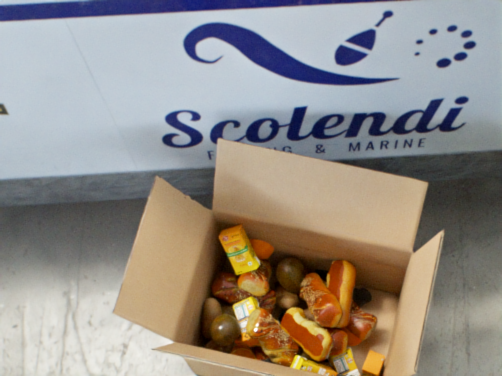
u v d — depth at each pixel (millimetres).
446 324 1938
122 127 1695
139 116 1658
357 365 1894
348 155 1889
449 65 1563
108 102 1600
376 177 1603
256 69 1529
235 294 1824
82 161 1823
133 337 1916
